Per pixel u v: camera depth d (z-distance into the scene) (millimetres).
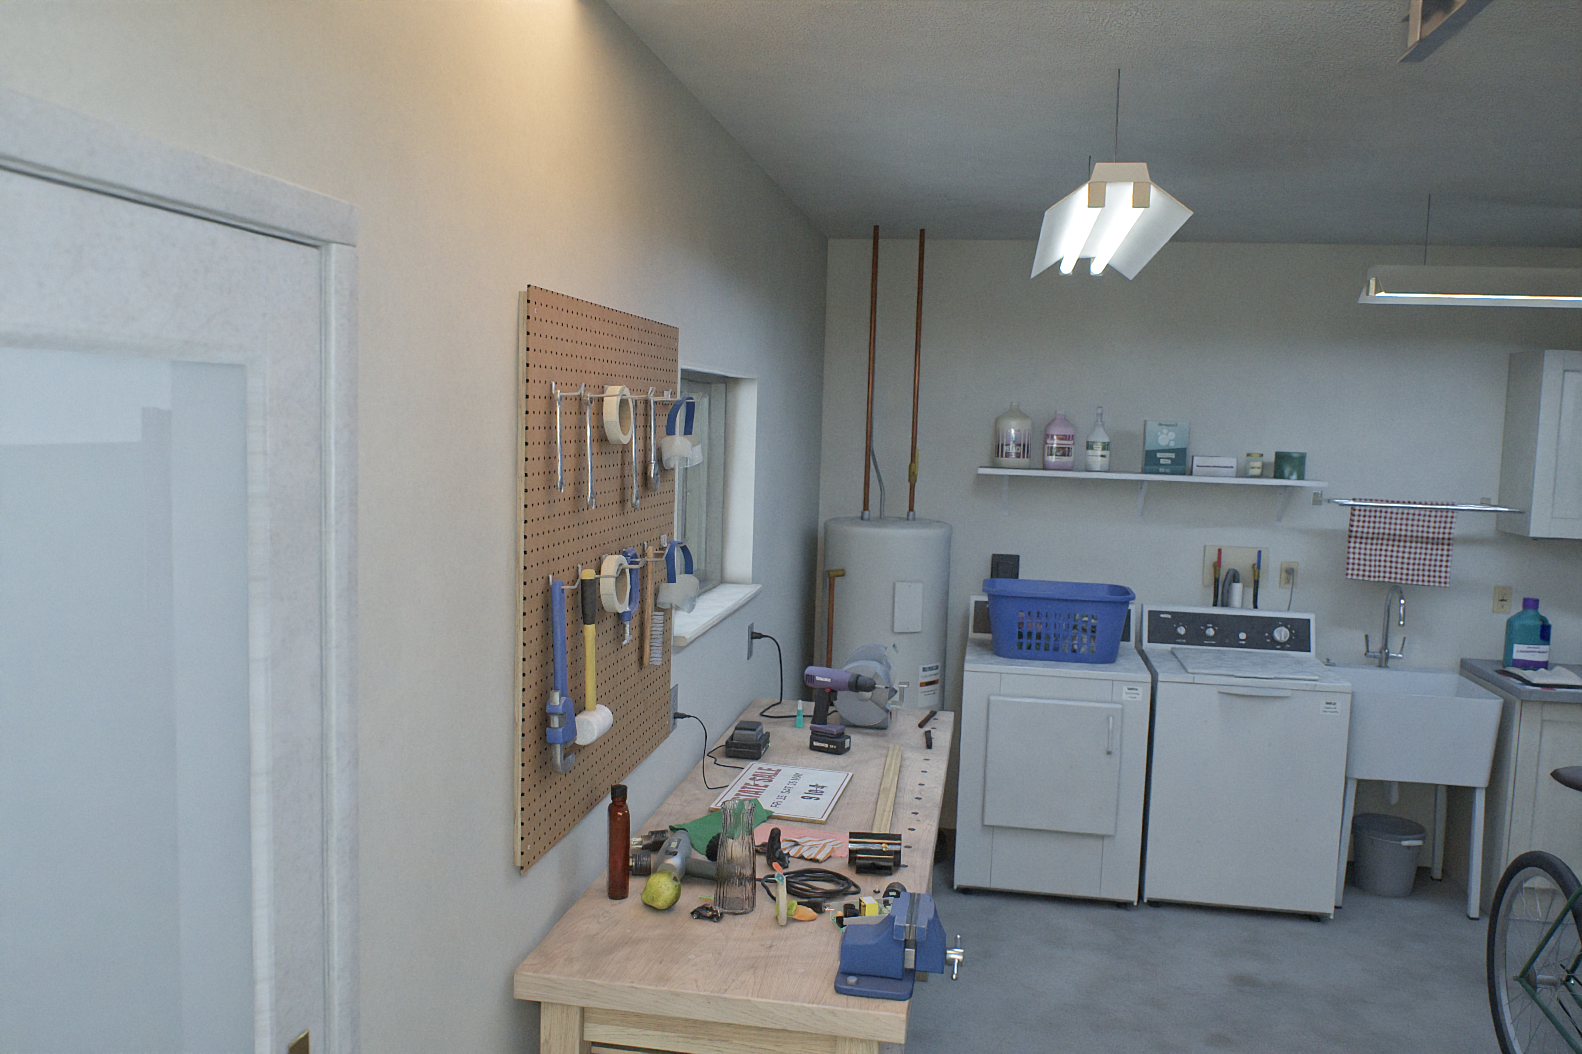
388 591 1608
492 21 1840
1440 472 5057
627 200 2538
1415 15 1483
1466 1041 3692
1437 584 4895
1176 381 5206
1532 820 4555
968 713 4662
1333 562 5159
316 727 1452
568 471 2199
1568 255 4905
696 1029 2078
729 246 3491
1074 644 4701
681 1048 2086
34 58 977
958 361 5354
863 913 2301
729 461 4019
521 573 2033
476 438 1858
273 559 1349
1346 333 5074
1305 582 5185
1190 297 5168
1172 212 2630
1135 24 2375
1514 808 4558
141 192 1102
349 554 1478
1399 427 5070
